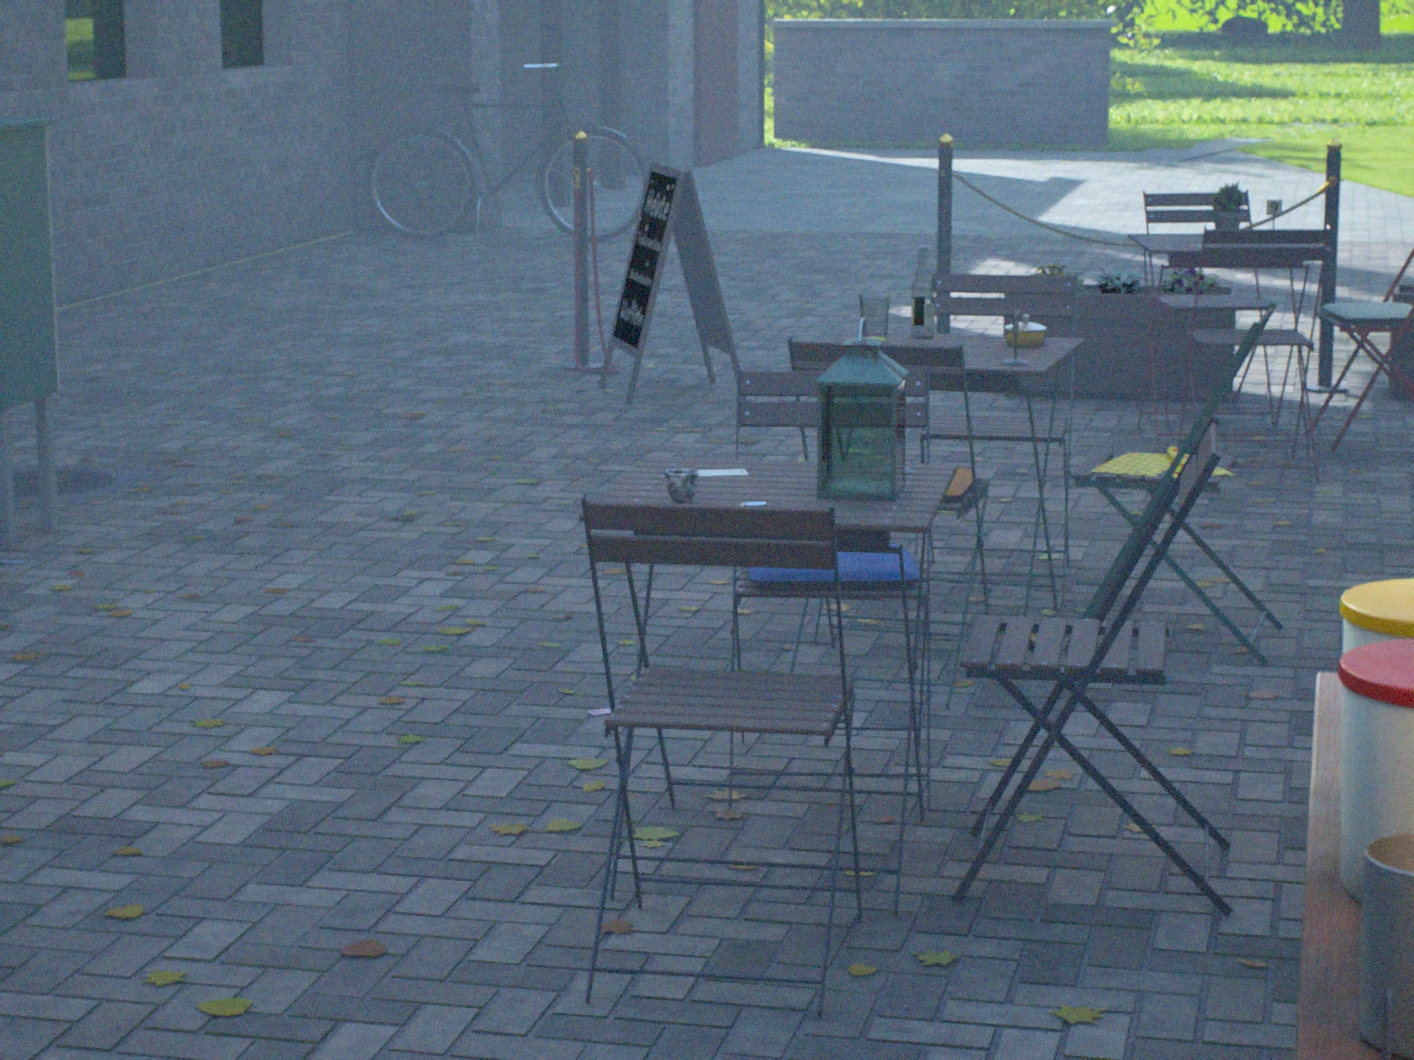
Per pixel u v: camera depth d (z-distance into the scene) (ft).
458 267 52.487
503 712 21.025
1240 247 29.965
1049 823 18.206
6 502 26.789
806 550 14.604
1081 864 17.379
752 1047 14.452
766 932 16.183
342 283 49.853
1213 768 19.451
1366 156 80.844
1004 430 24.594
